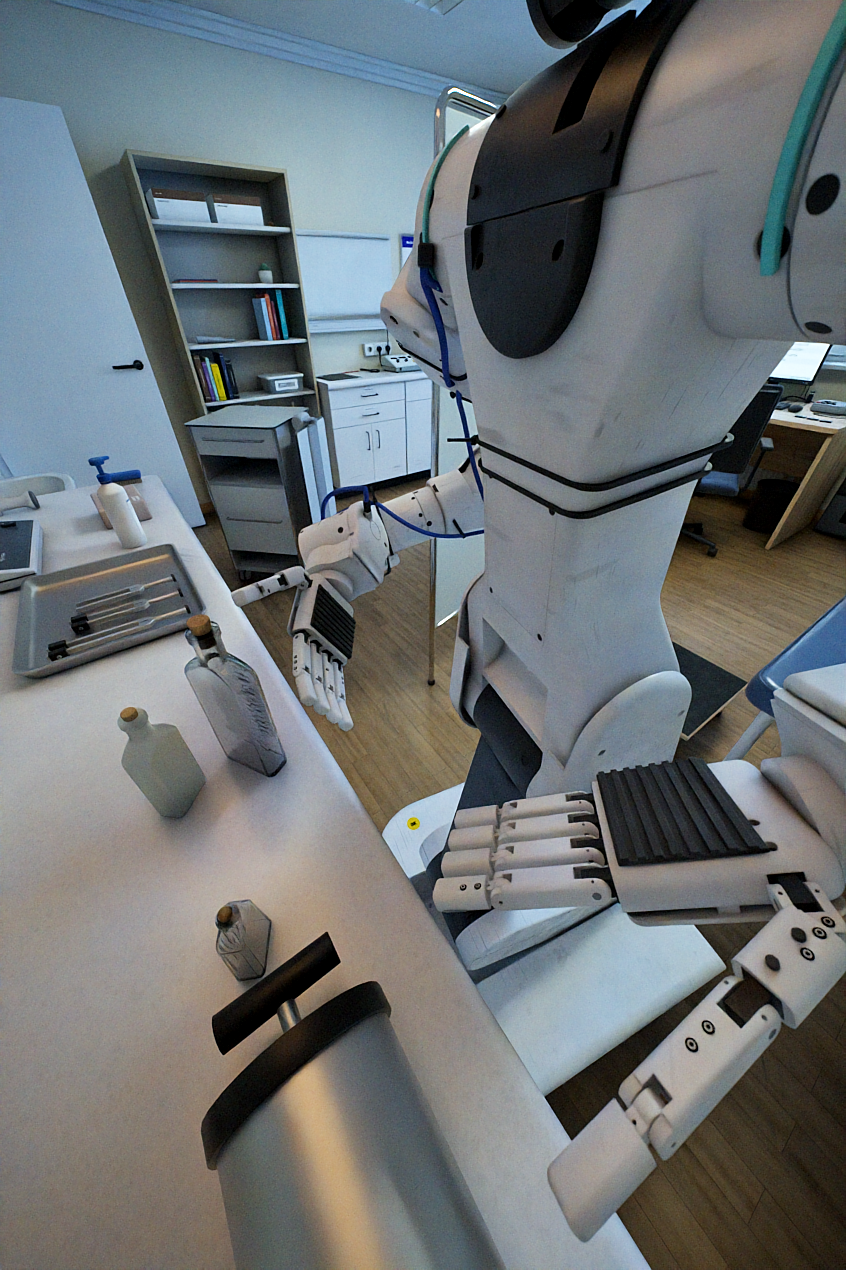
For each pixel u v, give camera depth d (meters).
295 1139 0.196
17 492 1.474
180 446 2.975
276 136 2.465
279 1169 0.191
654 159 0.142
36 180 1.928
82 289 2.177
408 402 3.322
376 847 0.410
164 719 0.537
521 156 0.190
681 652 1.658
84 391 2.371
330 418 3.064
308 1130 0.198
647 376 0.177
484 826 0.255
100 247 2.143
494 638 0.452
